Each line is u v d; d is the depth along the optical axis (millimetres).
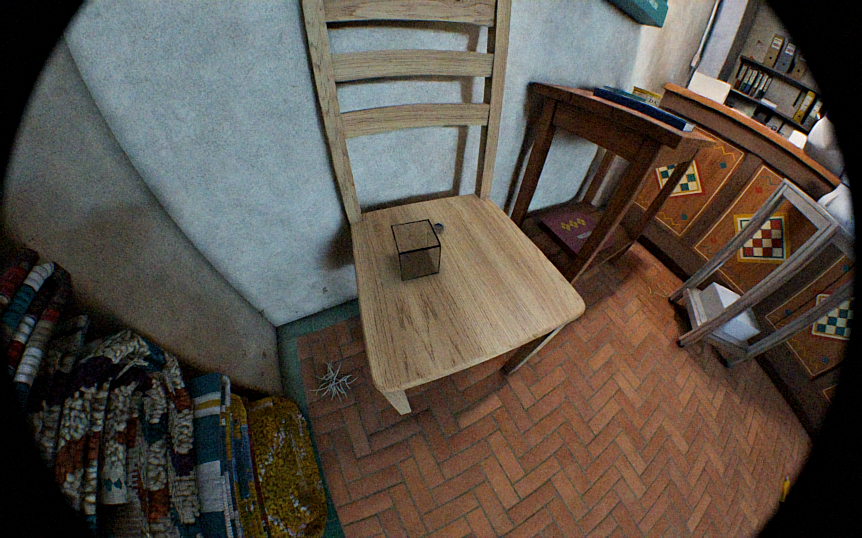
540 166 705
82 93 131
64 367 83
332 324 841
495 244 494
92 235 175
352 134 414
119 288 214
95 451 79
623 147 426
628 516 367
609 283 978
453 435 594
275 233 557
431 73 389
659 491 390
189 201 384
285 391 656
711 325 571
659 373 660
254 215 493
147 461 133
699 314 665
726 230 681
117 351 149
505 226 538
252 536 205
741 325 522
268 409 448
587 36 484
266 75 313
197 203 397
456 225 537
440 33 384
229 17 214
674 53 637
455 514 443
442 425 613
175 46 197
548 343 788
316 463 508
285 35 280
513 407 643
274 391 606
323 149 471
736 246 542
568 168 944
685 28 530
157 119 253
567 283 421
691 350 701
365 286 415
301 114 396
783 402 403
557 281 425
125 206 247
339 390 672
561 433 574
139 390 171
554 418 607
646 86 745
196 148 329
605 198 1406
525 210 854
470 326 363
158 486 123
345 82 390
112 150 214
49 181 102
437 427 609
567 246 818
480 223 544
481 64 388
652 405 585
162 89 228
